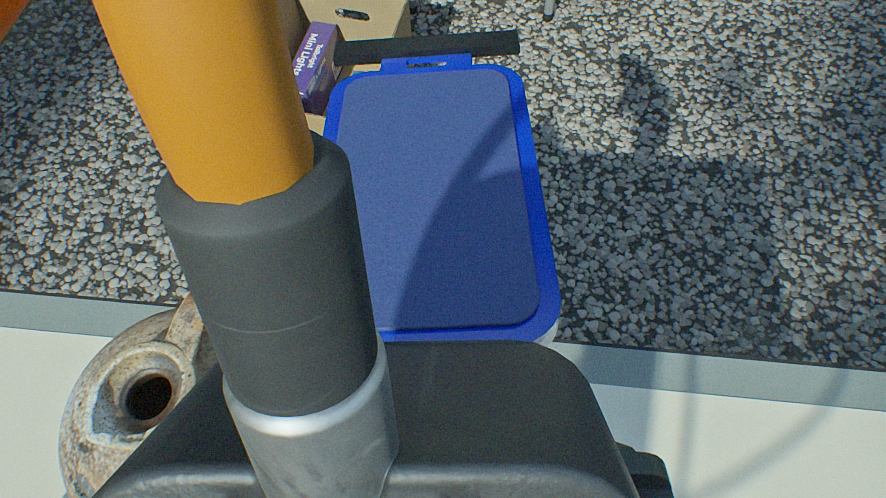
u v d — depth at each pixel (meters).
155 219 1.378
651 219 1.343
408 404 0.055
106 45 1.633
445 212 0.163
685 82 1.519
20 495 0.442
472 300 0.144
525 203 0.163
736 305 1.245
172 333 0.343
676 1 1.650
